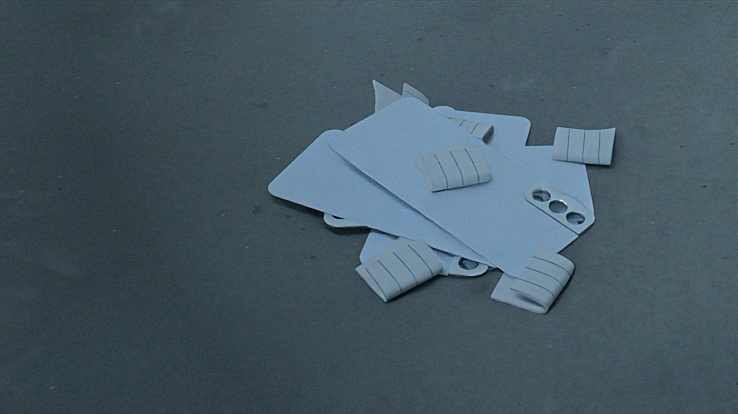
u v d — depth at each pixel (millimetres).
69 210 702
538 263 652
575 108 799
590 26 891
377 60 846
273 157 749
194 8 904
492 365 605
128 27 879
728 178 738
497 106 800
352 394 587
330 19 894
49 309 633
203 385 591
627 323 631
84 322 626
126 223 693
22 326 623
